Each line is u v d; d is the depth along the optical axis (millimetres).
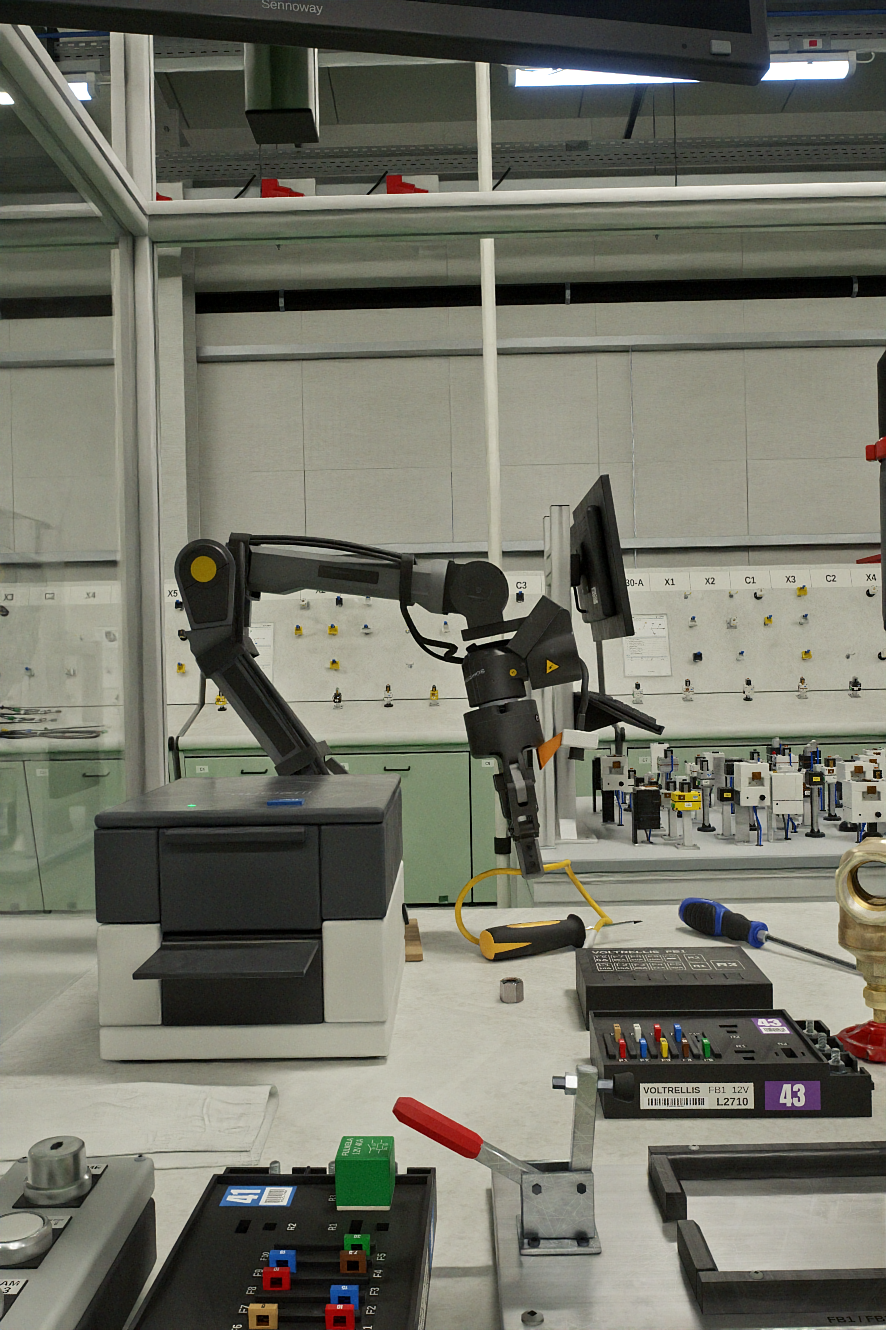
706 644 5204
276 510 7546
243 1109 711
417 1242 500
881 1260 508
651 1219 552
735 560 7508
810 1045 731
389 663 5205
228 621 1125
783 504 7502
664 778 2893
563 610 1120
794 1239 529
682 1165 593
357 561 1135
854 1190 576
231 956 770
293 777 1041
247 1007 810
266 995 810
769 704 4958
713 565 7510
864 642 5192
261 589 1144
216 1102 715
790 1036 760
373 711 5002
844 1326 459
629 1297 484
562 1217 529
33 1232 450
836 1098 698
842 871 790
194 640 1134
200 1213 528
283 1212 530
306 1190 552
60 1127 698
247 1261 486
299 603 5304
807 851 2227
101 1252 459
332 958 809
